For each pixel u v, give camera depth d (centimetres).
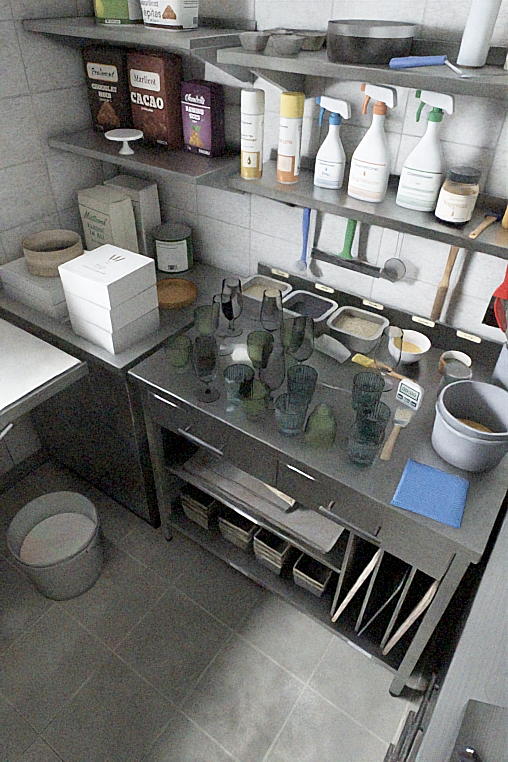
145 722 158.3
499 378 142.5
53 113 177.3
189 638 178.4
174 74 158.7
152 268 156.0
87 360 164.1
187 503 188.8
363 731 157.8
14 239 183.2
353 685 167.9
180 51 164.1
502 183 130.2
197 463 181.6
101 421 181.5
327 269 174.4
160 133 168.4
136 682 167.1
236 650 175.7
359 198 136.8
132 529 212.6
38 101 171.4
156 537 209.8
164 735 155.7
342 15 131.6
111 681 167.1
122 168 206.6
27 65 163.9
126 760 150.6
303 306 176.5
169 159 162.0
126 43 174.5
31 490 227.0
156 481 184.6
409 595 173.7
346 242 158.8
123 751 152.3
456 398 131.0
